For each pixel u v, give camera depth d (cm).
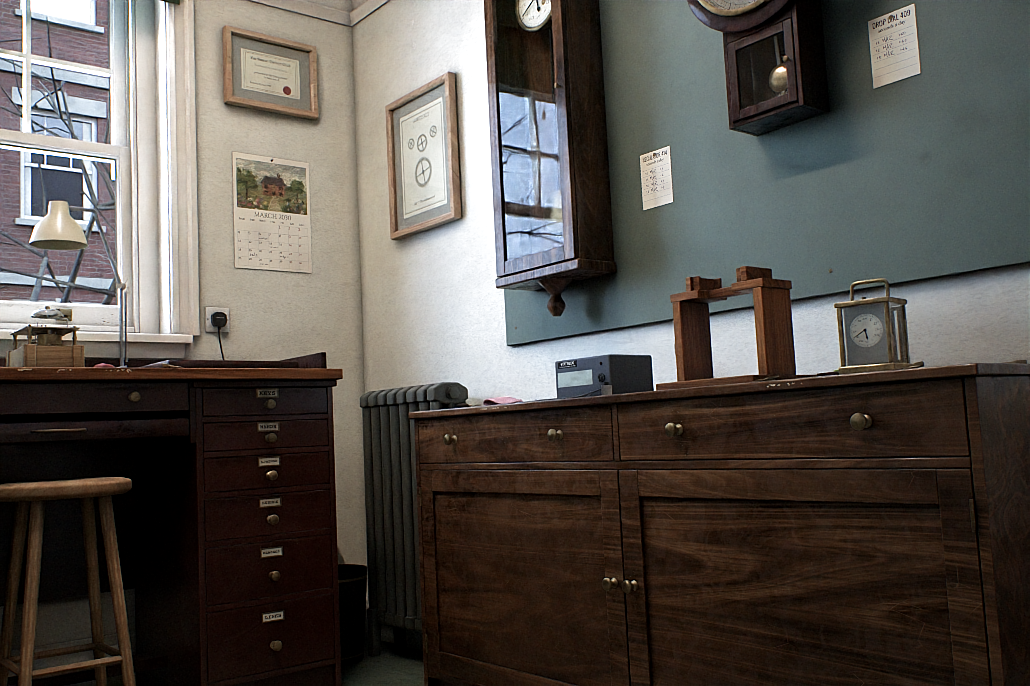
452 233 329.7
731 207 236.0
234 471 277.3
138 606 305.7
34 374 242.2
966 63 191.9
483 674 242.2
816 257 217.3
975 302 191.4
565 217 260.6
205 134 342.7
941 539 153.0
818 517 170.2
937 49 196.5
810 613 171.0
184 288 330.6
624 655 204.8
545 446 225.8
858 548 164.1
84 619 301.6
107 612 306.1
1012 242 184.3
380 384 363.7
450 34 333.0
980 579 147.5
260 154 355.2
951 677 151.3
